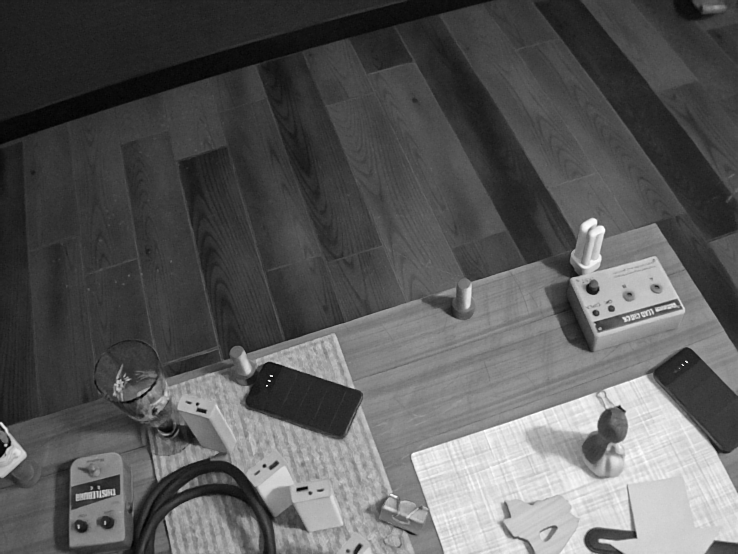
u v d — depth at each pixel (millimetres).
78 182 2363
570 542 893
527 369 1029
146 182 2331
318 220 2184
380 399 1026
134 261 2167
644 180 2157
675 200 2108
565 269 1111
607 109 2323
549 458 955
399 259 2084
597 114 2315
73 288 2135
